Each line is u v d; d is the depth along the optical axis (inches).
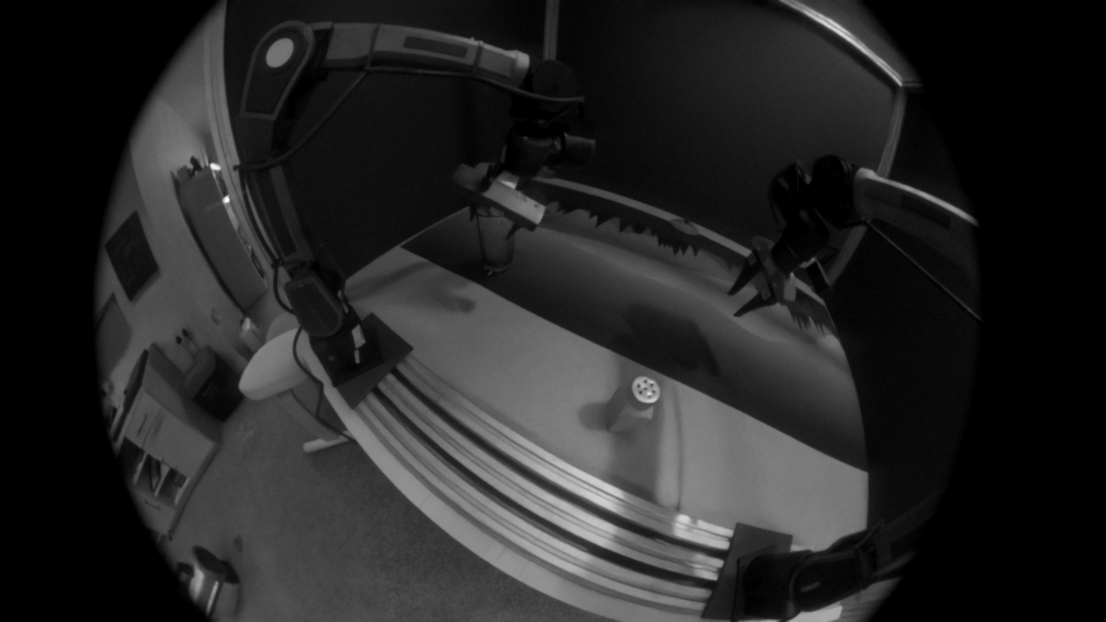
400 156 19.64
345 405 12.32
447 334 16.76
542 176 42.19
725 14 10.15
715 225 32.22
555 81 7.67
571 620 18.71
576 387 14.56
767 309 20.78
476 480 10.53
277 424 33.29
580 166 12.08
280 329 33.09
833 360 15.68
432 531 28.01
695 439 12.07
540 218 11.55
